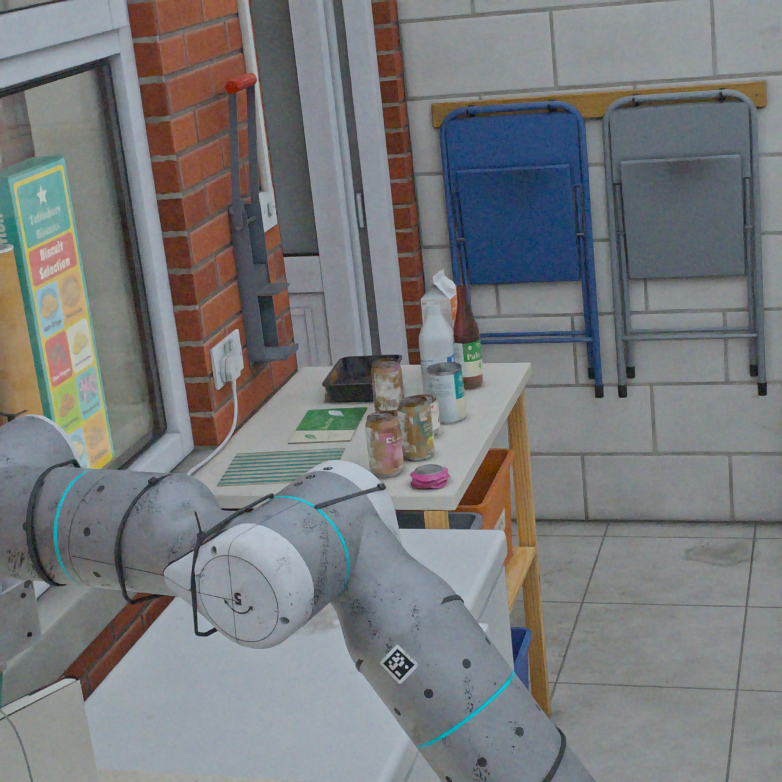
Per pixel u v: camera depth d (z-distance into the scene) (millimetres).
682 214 4394
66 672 2524
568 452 4788
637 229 4448
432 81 4525
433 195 4636
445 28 4465
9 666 2325
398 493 2816
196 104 3083
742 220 4360
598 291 4597
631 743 3599
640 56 4346
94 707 2273
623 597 4319
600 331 4635
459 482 2836
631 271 4510
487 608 2601
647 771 3481
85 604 2553
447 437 3073
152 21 2894
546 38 4398
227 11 3237
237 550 1208
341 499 1288
